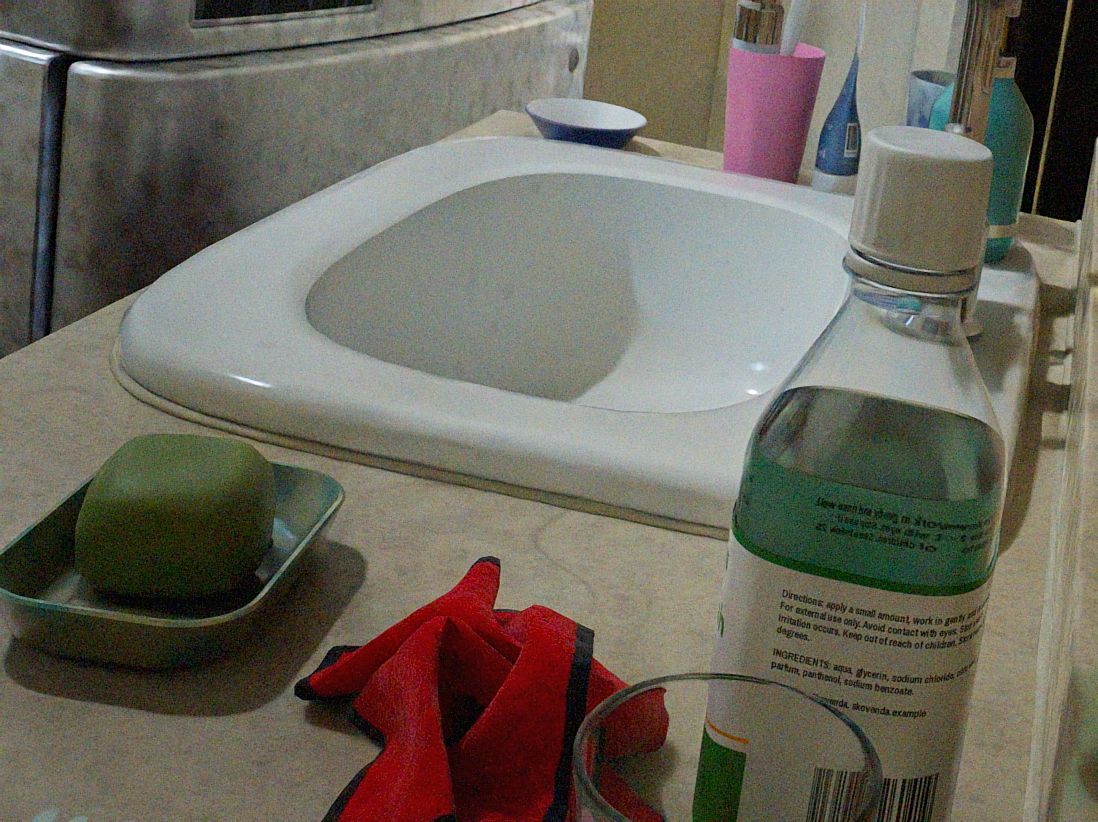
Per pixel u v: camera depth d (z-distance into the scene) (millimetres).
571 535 692
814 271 1150
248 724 532
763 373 1162
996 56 927
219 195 1281
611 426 748
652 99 3705
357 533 662
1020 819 556
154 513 562
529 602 634
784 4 3677
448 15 1565
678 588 665
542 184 1146
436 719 488
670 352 1174
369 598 617
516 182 1128
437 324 1055
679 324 1176
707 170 1214
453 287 1075
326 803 502
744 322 1172
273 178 1329
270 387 726
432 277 1044
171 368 736
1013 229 1115
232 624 546
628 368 1164
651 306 1177
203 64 1261
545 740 498
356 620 601
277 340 774
